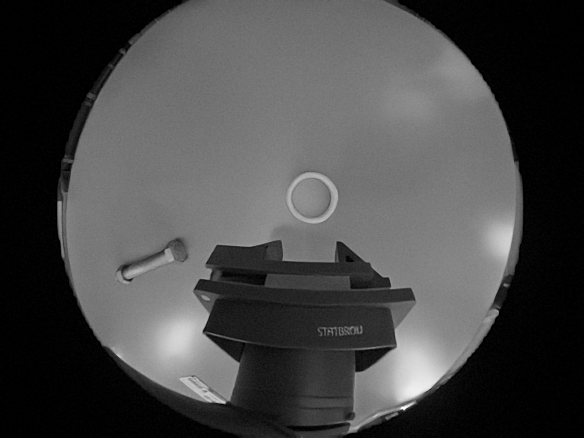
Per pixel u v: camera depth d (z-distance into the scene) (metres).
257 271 0.090
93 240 0.254
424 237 0.214
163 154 0.239
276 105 0.228
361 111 0.221
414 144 0.215
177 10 0.256
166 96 0.241
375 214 0.219
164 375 0.243
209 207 0.233
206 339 0.233
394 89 0.217
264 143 0.229
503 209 0.198
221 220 0.232
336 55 0.223
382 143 0.219
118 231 0.246
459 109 0.208
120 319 0.249
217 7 0.241
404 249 0.216
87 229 0.257
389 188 0.218
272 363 0.056
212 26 0.239
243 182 0.230
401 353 0.212
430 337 0.209
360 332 0.061
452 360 0.199
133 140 0.245
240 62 0.233
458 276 0.208
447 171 0.211
